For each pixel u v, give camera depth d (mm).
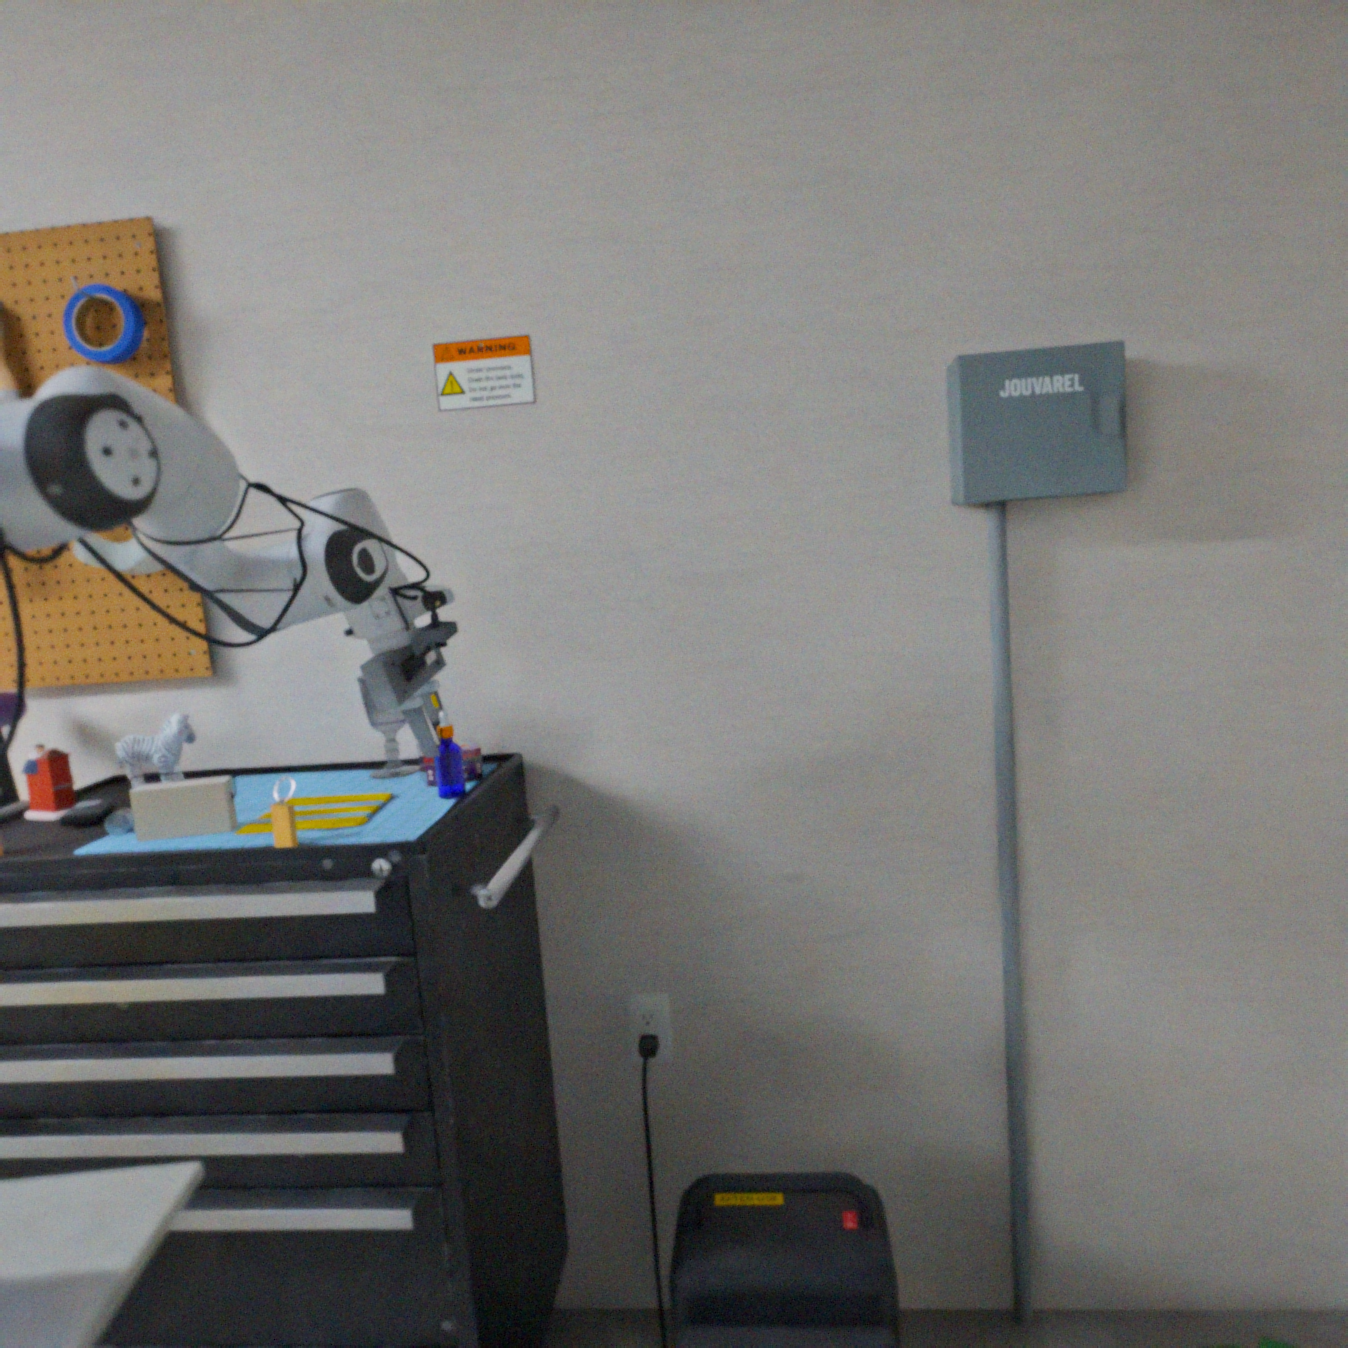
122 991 1121
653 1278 1674
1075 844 1516
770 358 1465
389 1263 1173
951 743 1513
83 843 1241
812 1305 1196
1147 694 1477
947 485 1465
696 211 1447
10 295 1532
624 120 1440
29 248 1519
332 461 1544
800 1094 1608
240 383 1541
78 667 1600
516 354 1496
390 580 1219
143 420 819
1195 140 1376
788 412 1472
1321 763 1468
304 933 1128
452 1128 1143
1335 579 1433
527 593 1542
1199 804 1491
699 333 1469
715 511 1501
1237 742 1475
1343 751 1463
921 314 1438
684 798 1562
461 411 1516
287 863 1119
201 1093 1167
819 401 1466
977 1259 1617
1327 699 1455
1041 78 1383
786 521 1493
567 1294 1692
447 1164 1149
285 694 1599
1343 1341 1514
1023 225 1410
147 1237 679
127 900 1108
